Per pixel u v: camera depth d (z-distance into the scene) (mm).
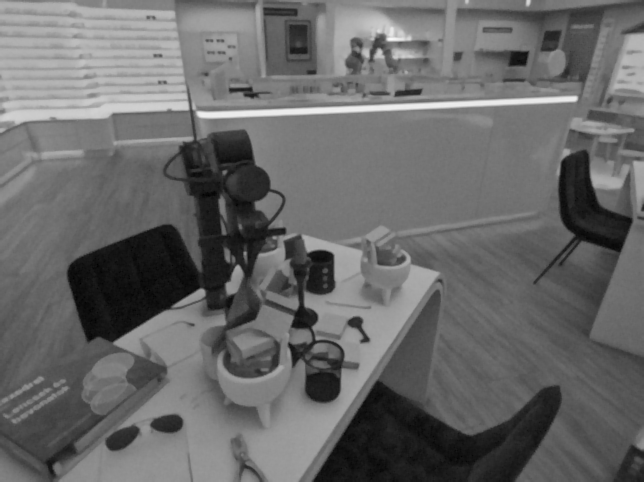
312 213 2835
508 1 7051
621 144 4938
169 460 708
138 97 6019
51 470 680
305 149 2616
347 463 1012
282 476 682
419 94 3105
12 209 3787
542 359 1990
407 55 7110
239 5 6078
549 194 3518
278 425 773
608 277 2708
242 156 712
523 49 7928
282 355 737
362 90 5048
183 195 4172
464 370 1918
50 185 4446
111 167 5125
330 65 6498
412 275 1286
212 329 880
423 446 1057
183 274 1466
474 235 3307
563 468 1478
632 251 1870
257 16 6042
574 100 3176
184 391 848
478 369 1925
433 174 3028
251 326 779
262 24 5931
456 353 2025
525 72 8179
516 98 2971
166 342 989
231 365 742
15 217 3611
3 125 4683
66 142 5355
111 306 1269
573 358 1999
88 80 5683
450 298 2470
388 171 2889
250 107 2382
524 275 2726
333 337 997
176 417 744
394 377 1761
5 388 1812
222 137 687
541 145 3248
